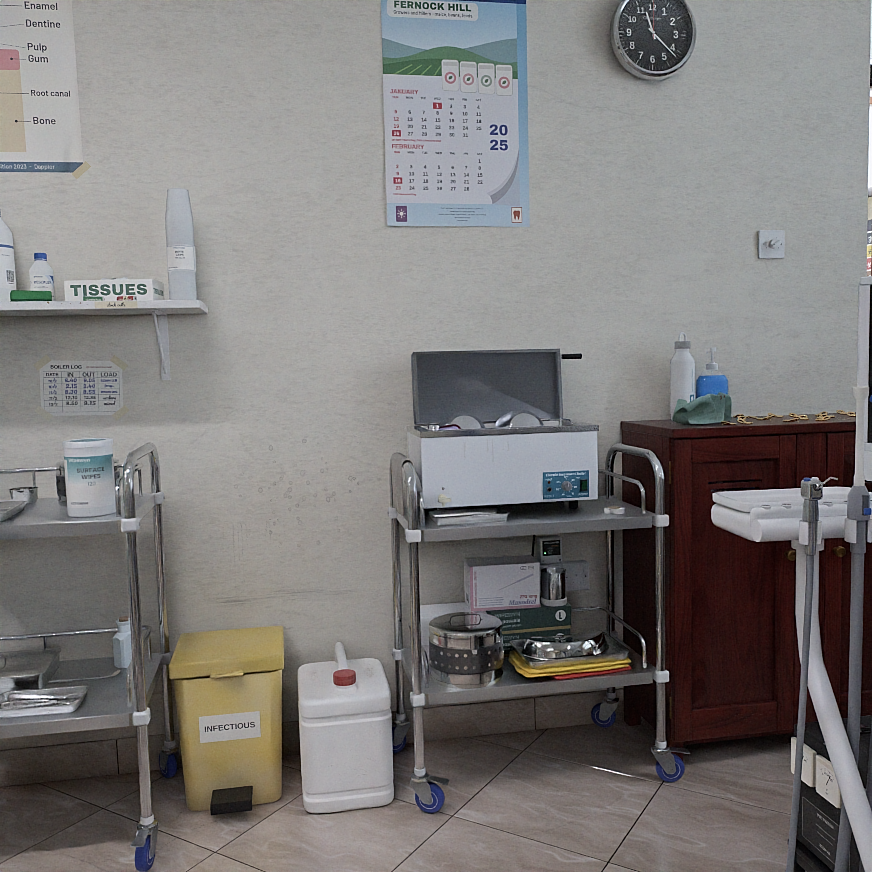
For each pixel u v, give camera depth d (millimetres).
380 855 1935
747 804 2119
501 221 2445
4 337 2228
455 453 2159
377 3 2335
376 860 1916
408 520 2056
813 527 1242
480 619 2208
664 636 2200
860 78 2620
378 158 2369
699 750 2416
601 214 2501
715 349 2521
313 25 2309
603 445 2560
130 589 1863
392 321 2413
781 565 2300
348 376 2402
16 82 2183
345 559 2442
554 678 2173
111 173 2244
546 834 2004
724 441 2241
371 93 2352
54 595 2302
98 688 2041
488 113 2414
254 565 2396
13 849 1998
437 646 2143
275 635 2294
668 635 2288
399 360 2425
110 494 1923
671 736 2300
